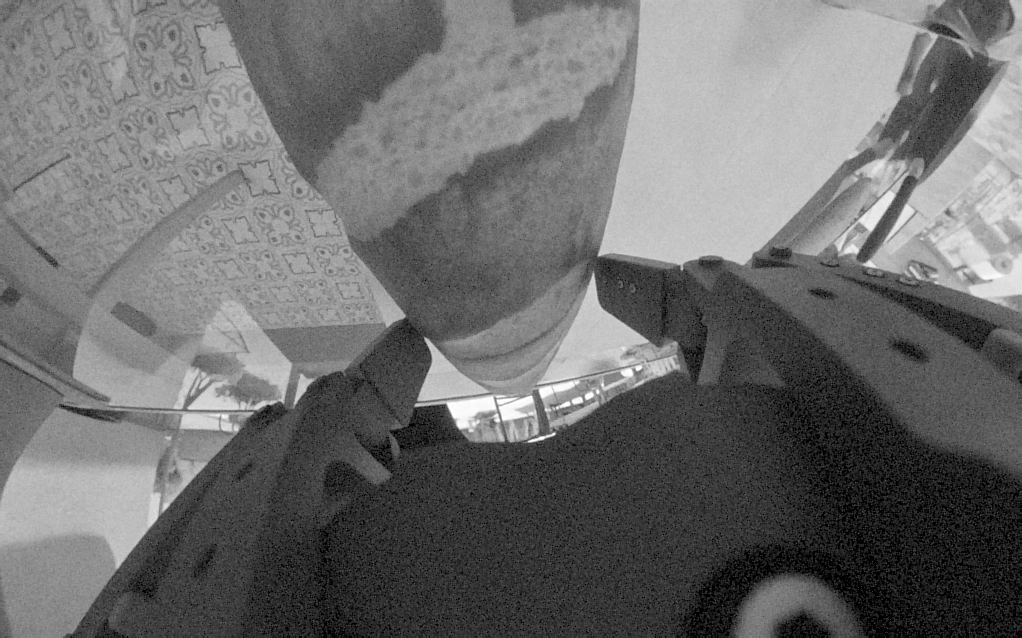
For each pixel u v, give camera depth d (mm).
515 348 66
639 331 58
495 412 4762
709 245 124
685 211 94
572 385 4285
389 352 55
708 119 51
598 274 74
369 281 88
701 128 54
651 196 83
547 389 3953
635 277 52
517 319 62
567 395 5250
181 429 1844
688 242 117
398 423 51
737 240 125
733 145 60
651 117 52
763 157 63
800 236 127
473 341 66
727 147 61
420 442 1547
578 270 55
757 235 124
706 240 119
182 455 1663
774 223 113
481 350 68
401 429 1563
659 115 51
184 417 1493
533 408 5649
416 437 1562
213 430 2227
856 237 657
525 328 63
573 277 56
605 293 74
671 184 78
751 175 74
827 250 155
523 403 4594
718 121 51
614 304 69
